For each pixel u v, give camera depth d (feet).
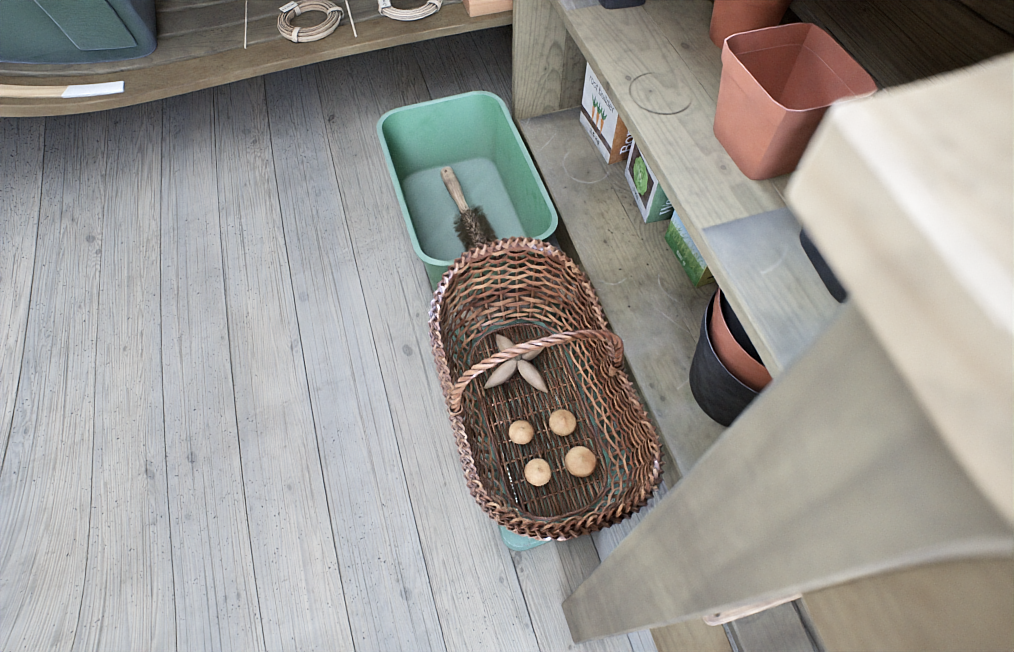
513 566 2.918
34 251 3.836
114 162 4.254
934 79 2.331
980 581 0.423
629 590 1.371
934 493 0.396
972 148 0.314
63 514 2.994
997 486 0.297
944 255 0.289
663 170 2.185
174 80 3.474
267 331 3.556
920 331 0.317
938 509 0.396
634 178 3.615
